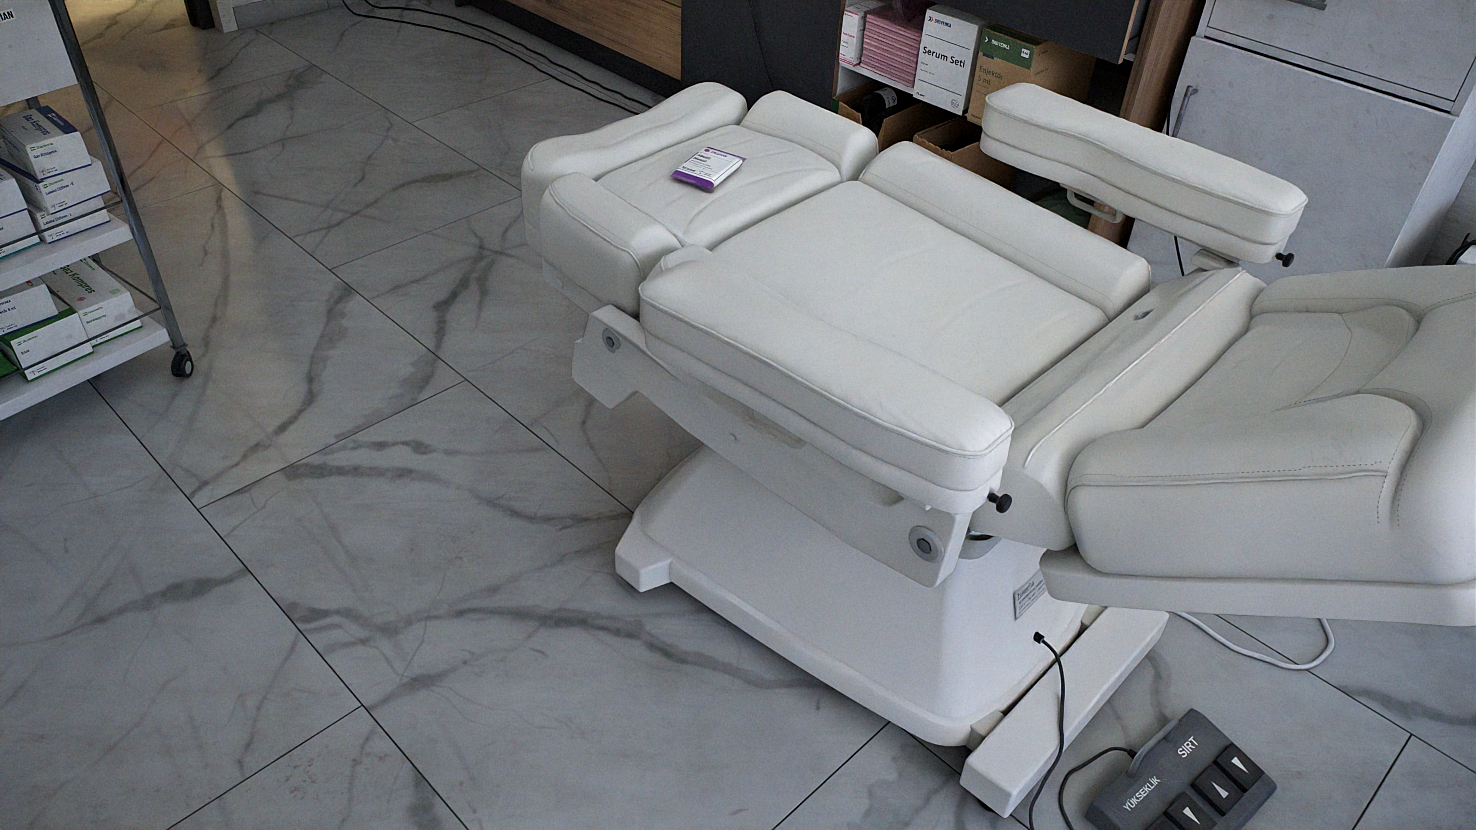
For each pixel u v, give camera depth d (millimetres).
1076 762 1705
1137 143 1610
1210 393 1269
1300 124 2225
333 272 2702
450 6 4150
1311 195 2270
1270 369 1270
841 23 2841
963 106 2640
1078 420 1236
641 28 3437
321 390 2343
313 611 1879
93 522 2021
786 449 1366
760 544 1777
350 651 1817
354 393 2340
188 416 2262
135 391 2318
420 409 2307
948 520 1210
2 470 2118
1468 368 1022
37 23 1855
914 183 1746
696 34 3240
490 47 3853
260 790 1617
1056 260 1614
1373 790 1686
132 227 2137
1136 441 1132
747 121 1921
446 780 1641
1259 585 1053
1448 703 1818
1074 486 1151
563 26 3725
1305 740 1751
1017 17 2388
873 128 2926
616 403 1636
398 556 1984
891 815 1623
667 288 1318
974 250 1646
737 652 1845
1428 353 1087
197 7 3827
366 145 3236
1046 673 1718
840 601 1704
